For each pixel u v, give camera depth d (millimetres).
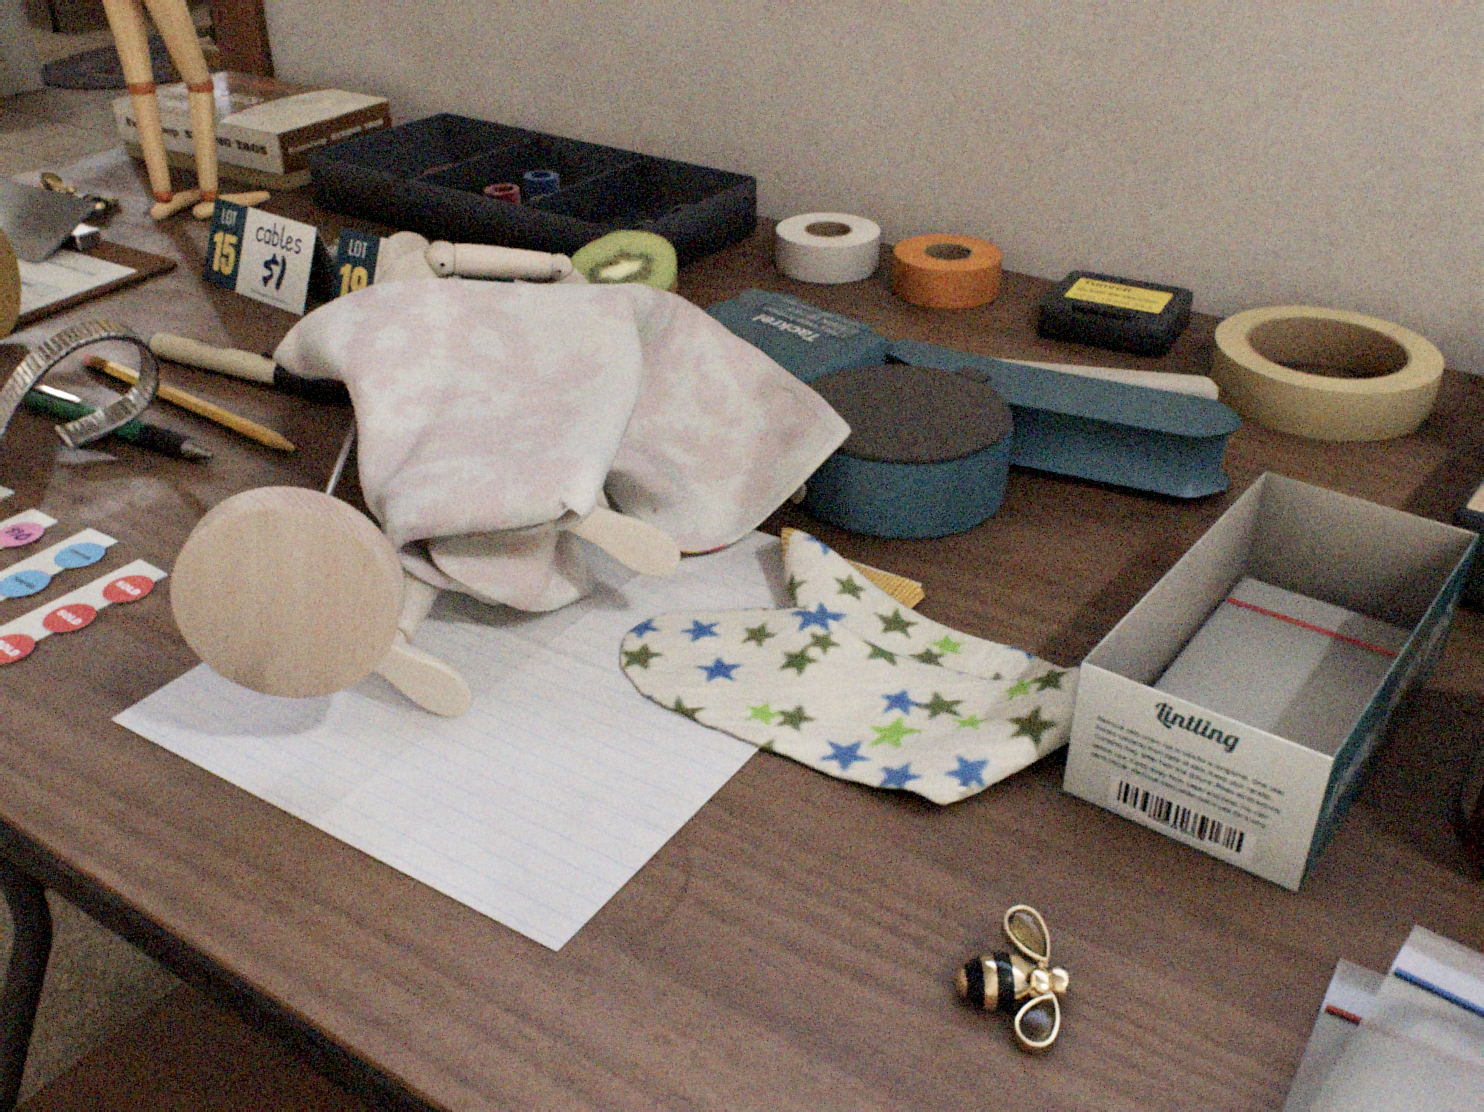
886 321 783
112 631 533
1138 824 443
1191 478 606
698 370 613
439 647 523
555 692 500
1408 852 432
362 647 437
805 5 868
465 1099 359
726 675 504
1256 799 412
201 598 426
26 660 518
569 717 489
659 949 401
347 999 386
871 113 874
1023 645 525
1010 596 552
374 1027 378
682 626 530
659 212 930
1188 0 742
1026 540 587
